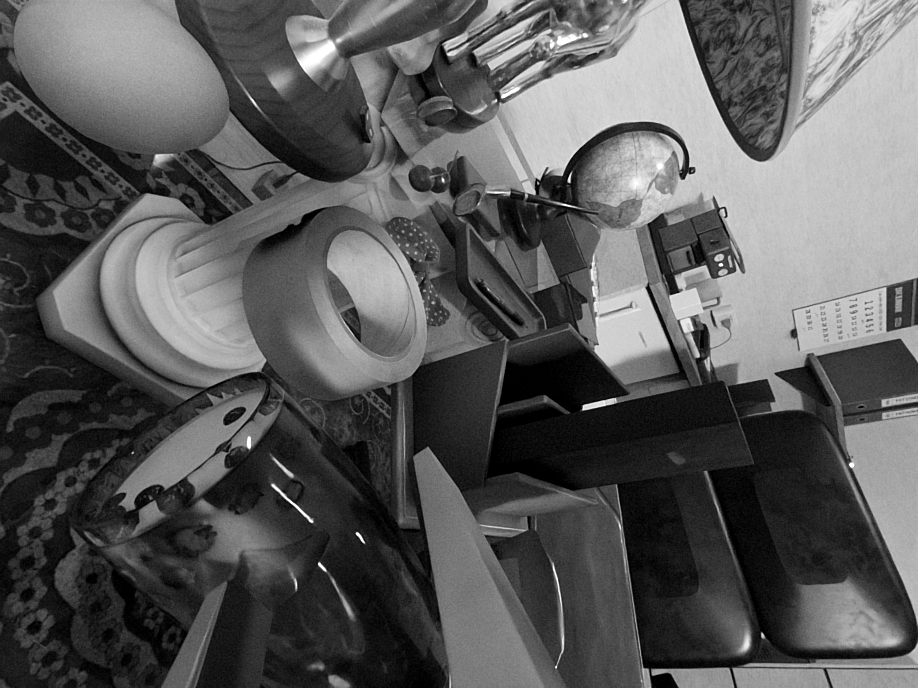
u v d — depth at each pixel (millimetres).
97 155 1046
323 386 282
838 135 1735
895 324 2326
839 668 1894
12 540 770
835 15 184
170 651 905
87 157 1028
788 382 2559
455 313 1920
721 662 1070
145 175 1123
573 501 414
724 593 1095
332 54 337
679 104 1682
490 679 66
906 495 2628
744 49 377
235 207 1314
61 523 822
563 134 1772
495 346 354
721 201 1929
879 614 1008
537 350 361
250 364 1059
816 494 1091
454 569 85
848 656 1014
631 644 673
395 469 336
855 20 192
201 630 111
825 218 1962
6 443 793
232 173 1350
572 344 357
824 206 1926
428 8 306
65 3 187
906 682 1794
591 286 944
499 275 634
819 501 1086
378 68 675
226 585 122
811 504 1089
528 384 422
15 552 769
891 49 1551
